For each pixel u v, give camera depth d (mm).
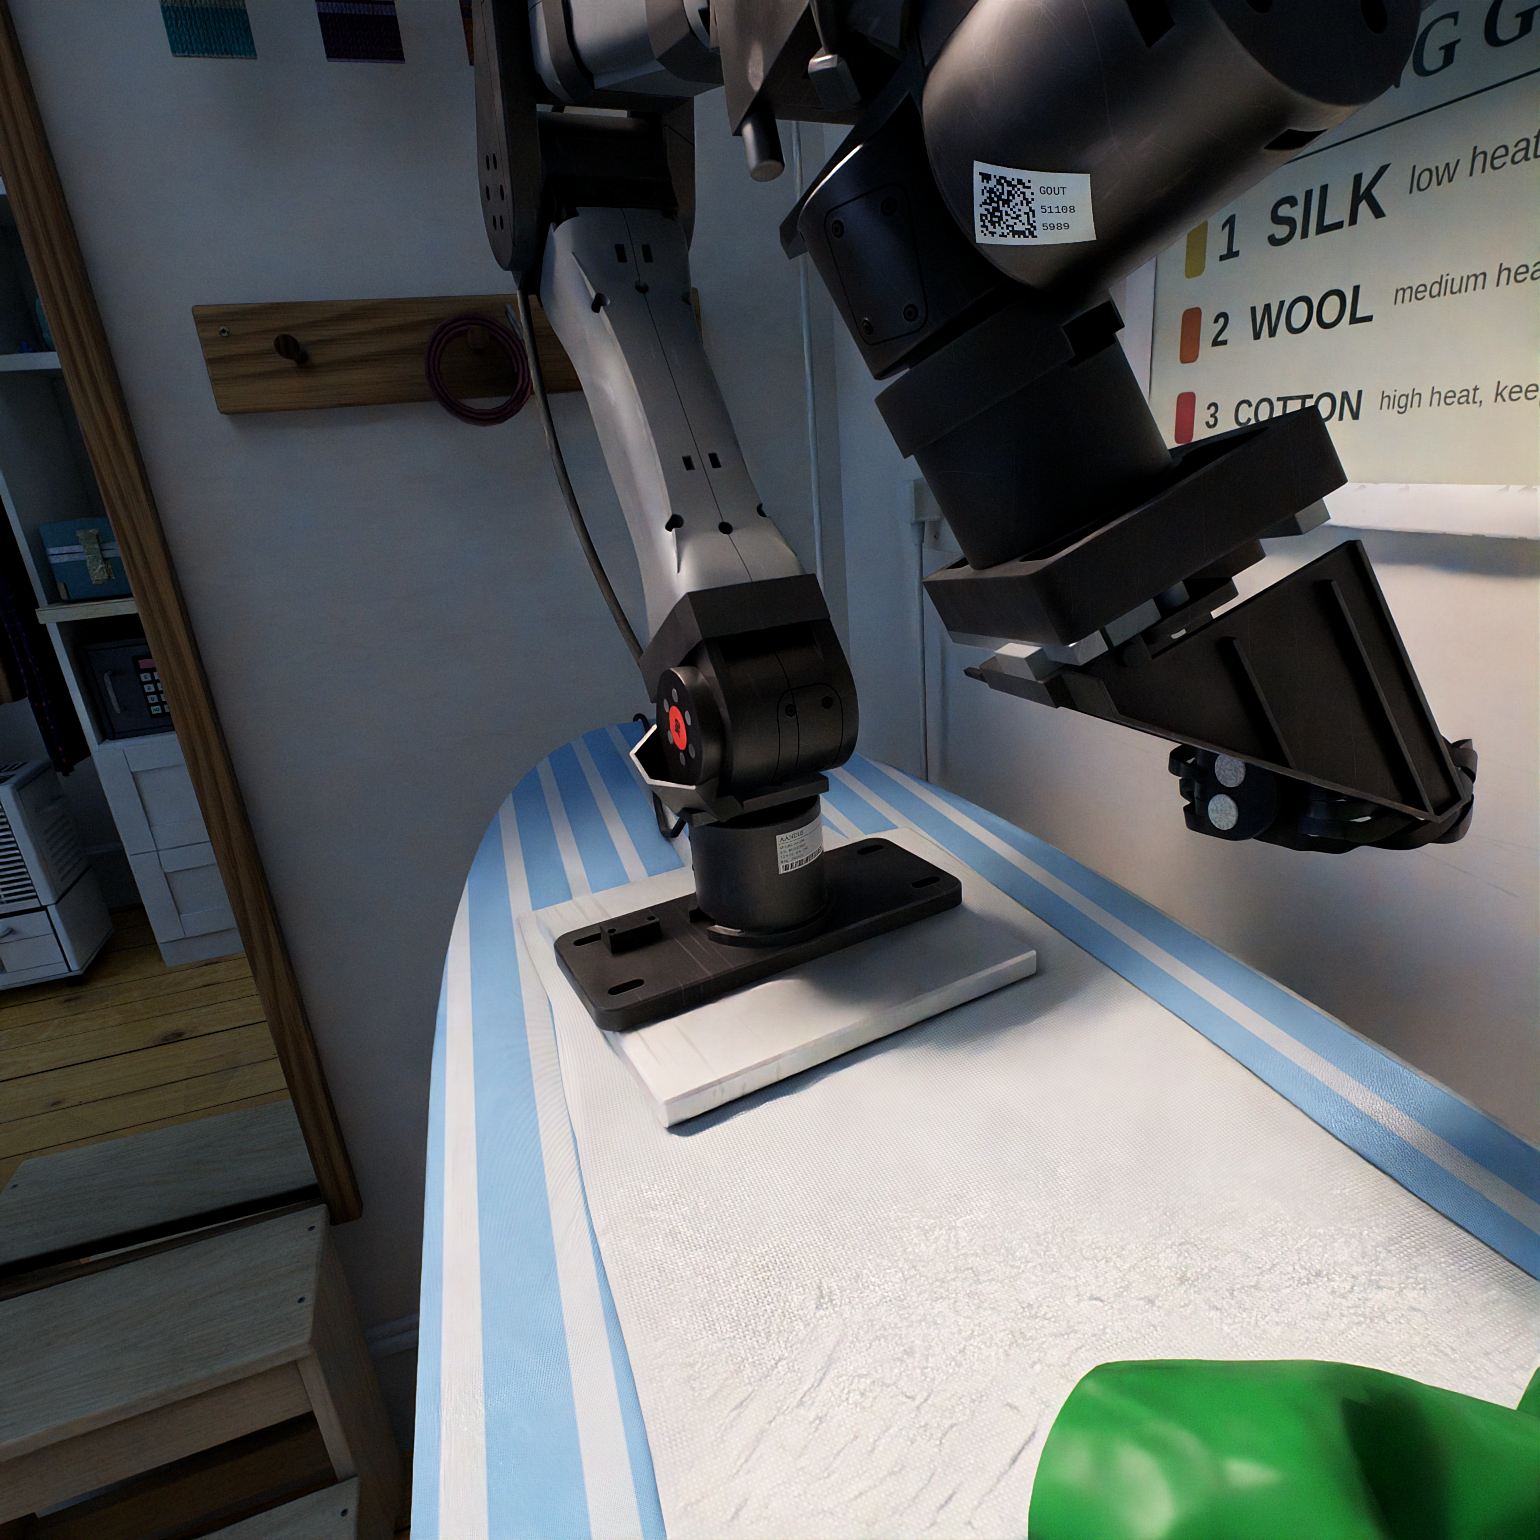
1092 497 217
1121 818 598
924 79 180
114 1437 793
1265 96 141
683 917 435
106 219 695
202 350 725
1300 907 471
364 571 822
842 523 948
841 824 587
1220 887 523
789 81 216
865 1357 245
